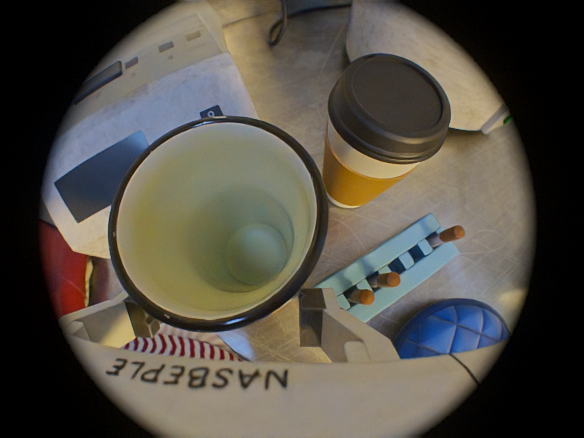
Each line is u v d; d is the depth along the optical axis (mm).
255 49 257
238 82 137
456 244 184
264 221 169
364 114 93
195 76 130
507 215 192
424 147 95
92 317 68
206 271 125
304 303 80
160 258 91
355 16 188
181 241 109
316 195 74
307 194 84
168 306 66
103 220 140
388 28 158
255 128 83
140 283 68
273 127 82
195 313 68
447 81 159
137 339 162
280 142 82
